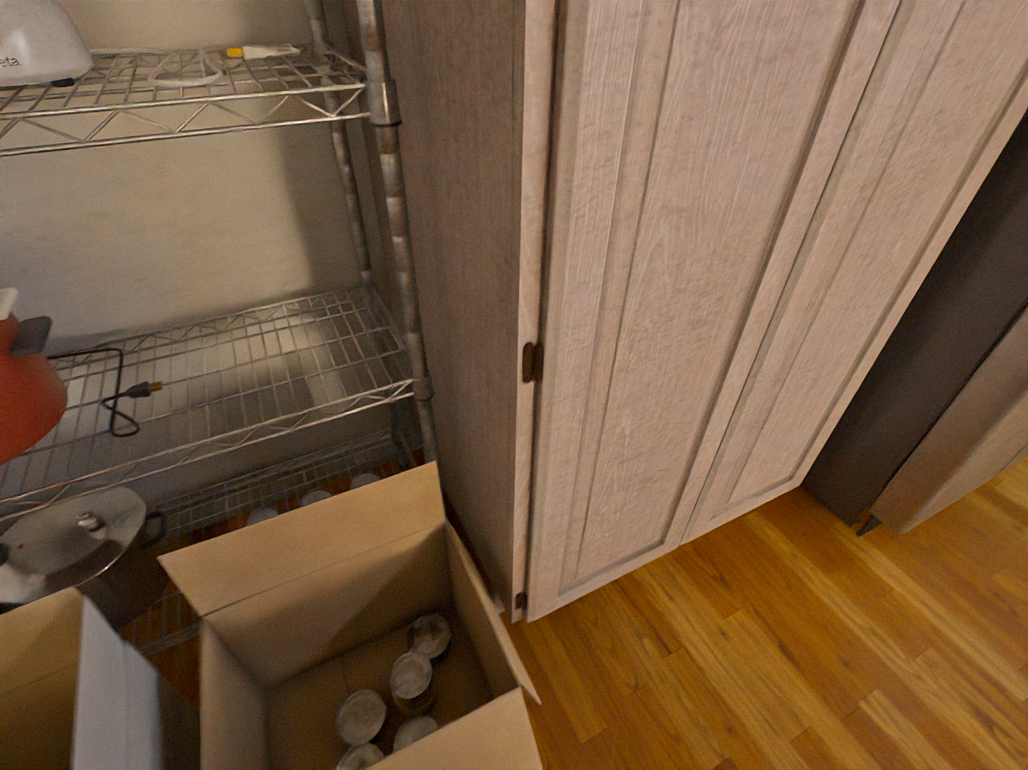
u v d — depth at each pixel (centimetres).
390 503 83.0
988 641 106.5
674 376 68.4
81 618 66.0
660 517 94.8
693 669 102.0
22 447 66.3
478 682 99.1
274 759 89.5
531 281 50.2
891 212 68.8
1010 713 96.5
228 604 79.1
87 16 67.9
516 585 88.8
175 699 80.8
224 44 75.8
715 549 122.4
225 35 75.2
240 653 87.9
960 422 95.5
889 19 48.4
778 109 48.9
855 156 58.2
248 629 84.8
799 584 115.8
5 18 46.0
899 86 54.6
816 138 53.6
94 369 94.3
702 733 93.7
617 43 37.8
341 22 80.5
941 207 75.8
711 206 52.5
